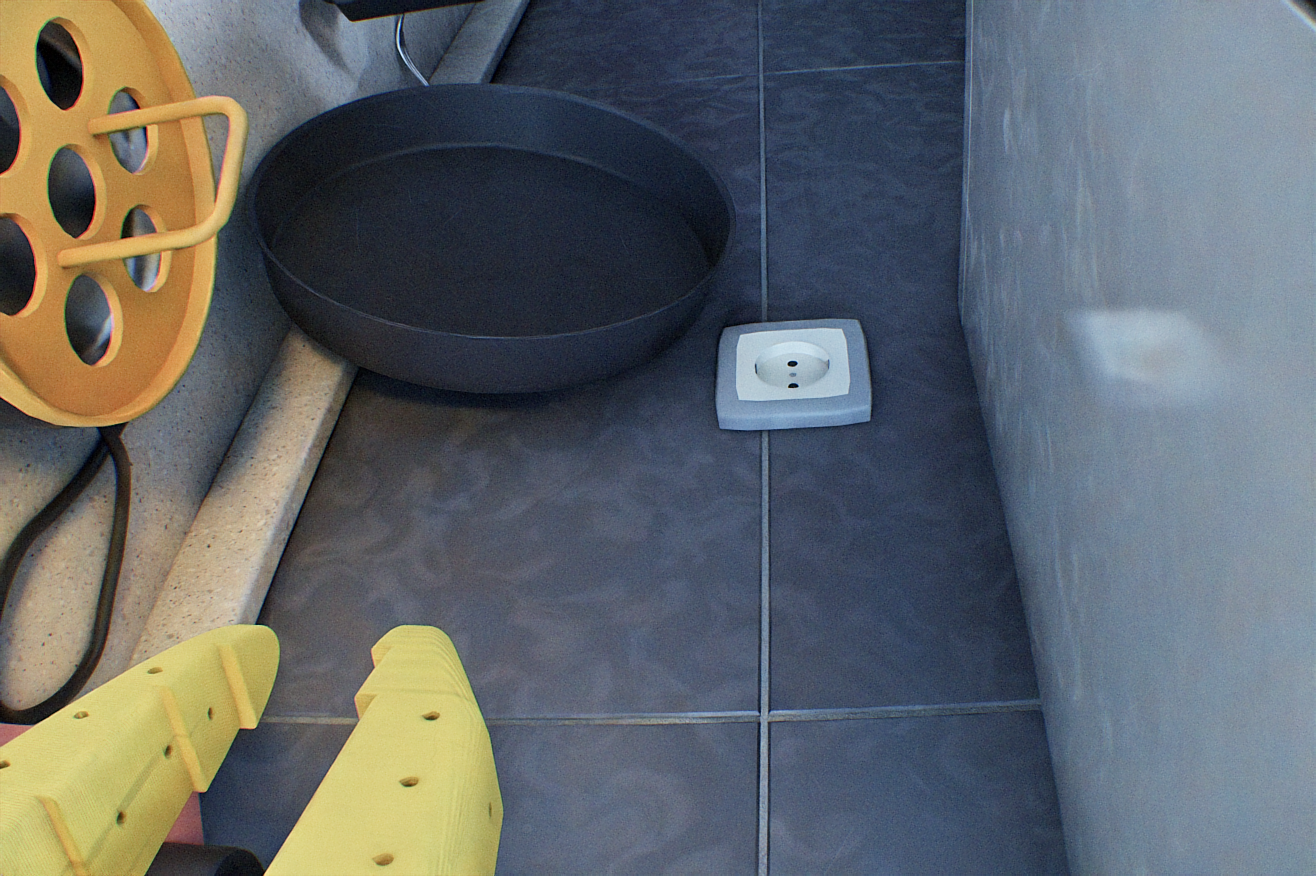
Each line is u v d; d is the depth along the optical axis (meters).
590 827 0.396
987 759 0.394
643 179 0.712
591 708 0.436
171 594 0.485
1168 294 0.237
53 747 0.092
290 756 0.435
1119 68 0.256
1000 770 0.390
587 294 0.619
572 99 0.706
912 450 0.520
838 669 0.434
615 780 0.410
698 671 0.442
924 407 0.541
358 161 0.685
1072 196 0.319
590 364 0.549
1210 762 0.218
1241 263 0.191
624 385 0.584
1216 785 0.214
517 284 0.616
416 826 0.082
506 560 0.502
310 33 0.669
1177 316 0.232
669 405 0.567
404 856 0.079
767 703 0.429
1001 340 0.465
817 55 0.876
